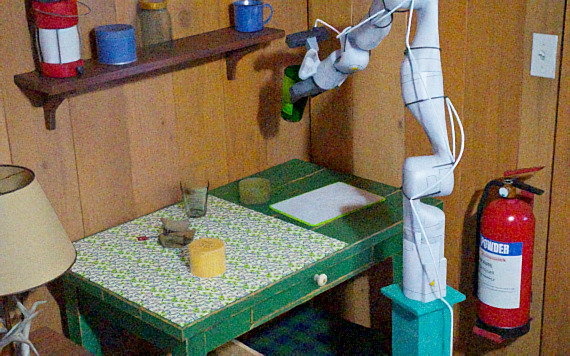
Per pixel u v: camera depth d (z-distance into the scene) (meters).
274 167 3.118
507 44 2.624
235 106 2.976
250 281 2.345
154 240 2.598
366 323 3.324
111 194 2.706
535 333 2.827
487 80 2.700
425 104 2.092
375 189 2.901
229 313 2.247
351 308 3.357
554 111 2.579
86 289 2.400
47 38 2.330
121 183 2.722
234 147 3.013
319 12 3.078
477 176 2.815
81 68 2.359
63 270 2.127
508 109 2.678
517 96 2.646
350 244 2.535
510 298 2.667
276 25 3.024
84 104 2.572
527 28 2.568
